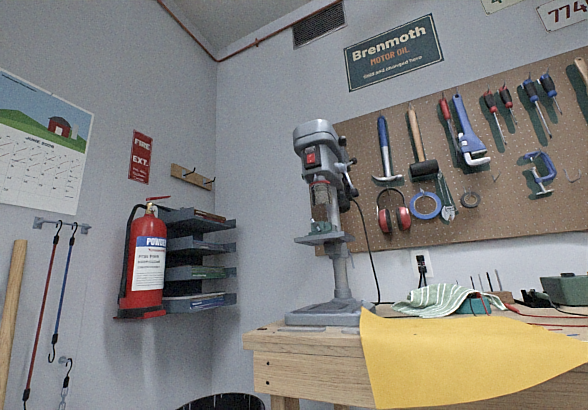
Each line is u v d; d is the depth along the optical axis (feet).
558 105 3.014
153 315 3.073
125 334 3.308
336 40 4.940
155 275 3.226
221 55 6.374
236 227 4.969
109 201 3.420
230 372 4.337
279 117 5.125
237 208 5.064
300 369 1.848
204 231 4.699
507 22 3.689
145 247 3.227
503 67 3.581
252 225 4.822
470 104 3.601
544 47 3.421
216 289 4.851
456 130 3.586
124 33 4.096
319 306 2.598
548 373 1.189
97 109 3.497
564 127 3.077
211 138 5.645
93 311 3.028
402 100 4.105
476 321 1.953
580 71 3.005
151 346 3.591
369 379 1.648
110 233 3.359
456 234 3.310
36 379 2.496
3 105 2.626
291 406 2.055
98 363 2.981
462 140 3.331
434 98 3.815
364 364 1.679
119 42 3.990
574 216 2.863
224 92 6.013
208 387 4.361
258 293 4.447
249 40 6.043
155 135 4.295
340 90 4.649
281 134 5.007
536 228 2.981
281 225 4.552
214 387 4.409
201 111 5.498
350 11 4.951
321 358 1.802
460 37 3.931
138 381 3.350
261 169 5.027
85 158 3.240
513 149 3.249
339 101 4.606
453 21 4.033
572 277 2.398
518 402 1.334
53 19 3.201
